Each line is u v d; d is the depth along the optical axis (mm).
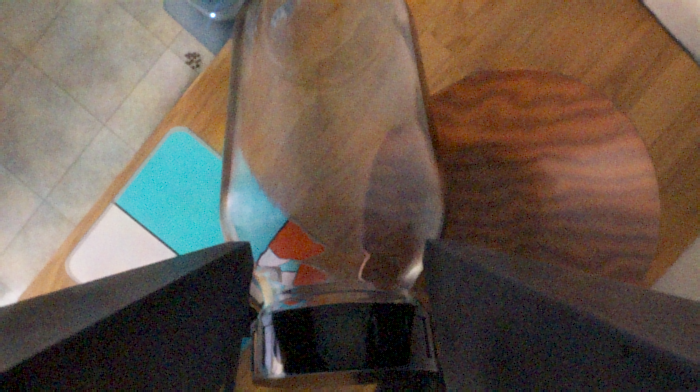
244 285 114
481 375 77
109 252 403
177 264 80
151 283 62
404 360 108
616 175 360
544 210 404
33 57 1240
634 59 400
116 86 1259
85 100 1261
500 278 68
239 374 425
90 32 1237
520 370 61
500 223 405
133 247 403
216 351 86
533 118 364
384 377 128
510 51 395
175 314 64
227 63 388
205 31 1246
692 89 406
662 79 403
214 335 85
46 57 1241
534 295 56
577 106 345
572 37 396
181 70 1260
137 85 1261
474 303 81
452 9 389
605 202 372
